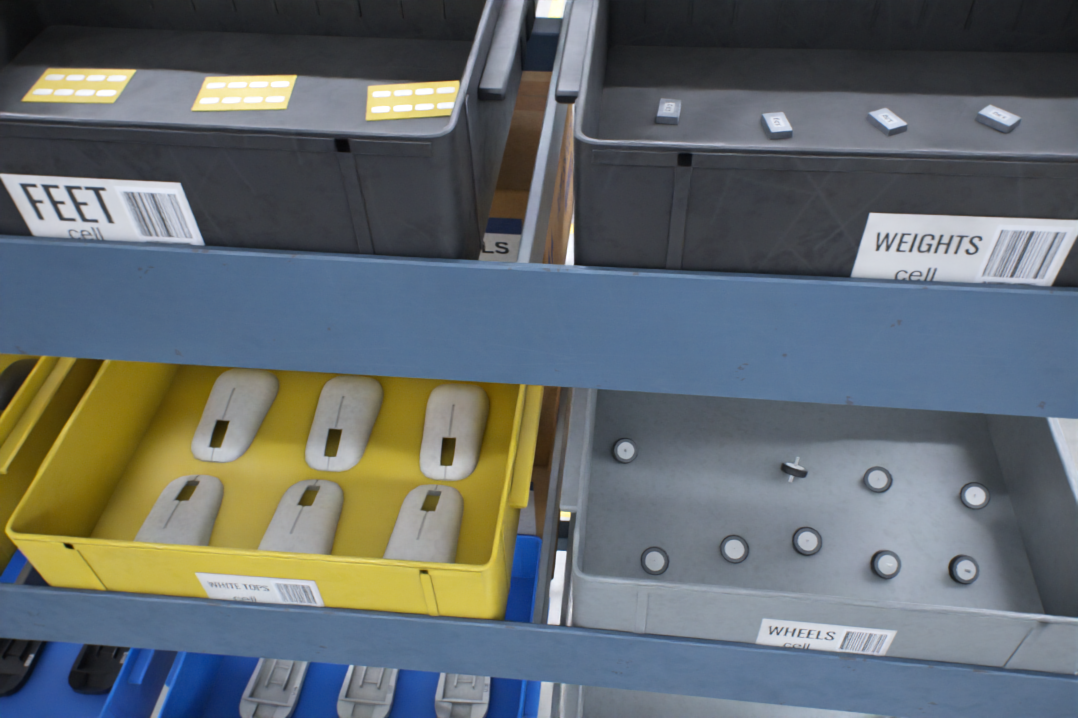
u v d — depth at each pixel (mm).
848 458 854
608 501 827
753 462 854
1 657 1116
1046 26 643
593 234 463
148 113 632
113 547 700
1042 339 476
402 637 752
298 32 704
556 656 749
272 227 483
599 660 745
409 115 623
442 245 479
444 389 897
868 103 618
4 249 508
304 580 710
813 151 415
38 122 450
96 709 1076
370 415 891
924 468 845
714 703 1059
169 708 986
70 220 494
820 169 420
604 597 682
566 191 1020
